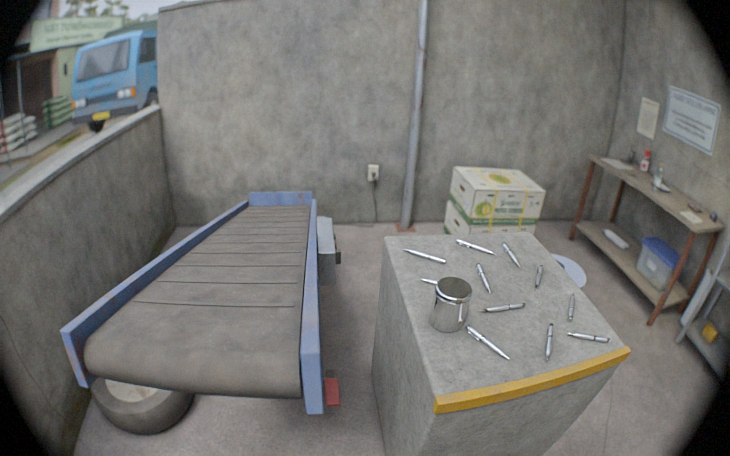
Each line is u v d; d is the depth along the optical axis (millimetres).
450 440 782
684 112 1801
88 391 1189
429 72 2425
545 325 871
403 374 971
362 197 2853
